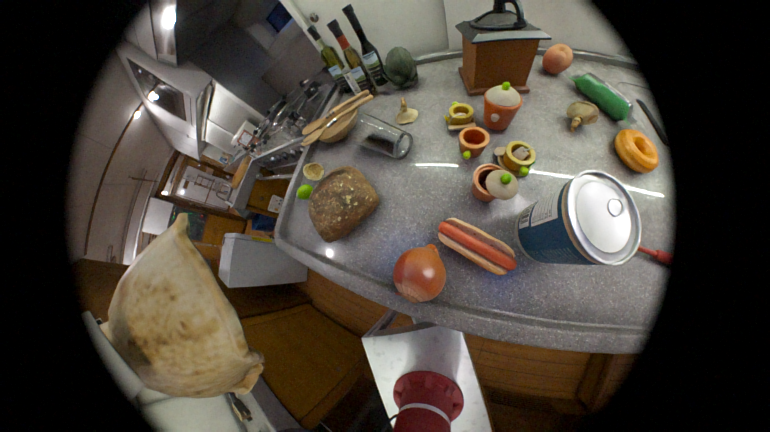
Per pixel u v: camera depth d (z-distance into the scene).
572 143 0.137
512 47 0.134
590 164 0.114
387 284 0.241
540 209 0.117
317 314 1.178
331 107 0.516
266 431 0.224
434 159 0.272
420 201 0.263
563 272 0.117
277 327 0.816
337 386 0.501
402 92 0.380
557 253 0.092
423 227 0.247
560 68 0.132
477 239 0.176
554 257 0.100
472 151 0.213
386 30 0.315
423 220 0.250
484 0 0.138
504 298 0.154
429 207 0.252
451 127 0.256
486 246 0.164
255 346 0.570
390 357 0.317
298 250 0.337
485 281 0.176
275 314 0.953
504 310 0.148
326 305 1.298
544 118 0.172
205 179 3.510
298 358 0.617
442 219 0.235
